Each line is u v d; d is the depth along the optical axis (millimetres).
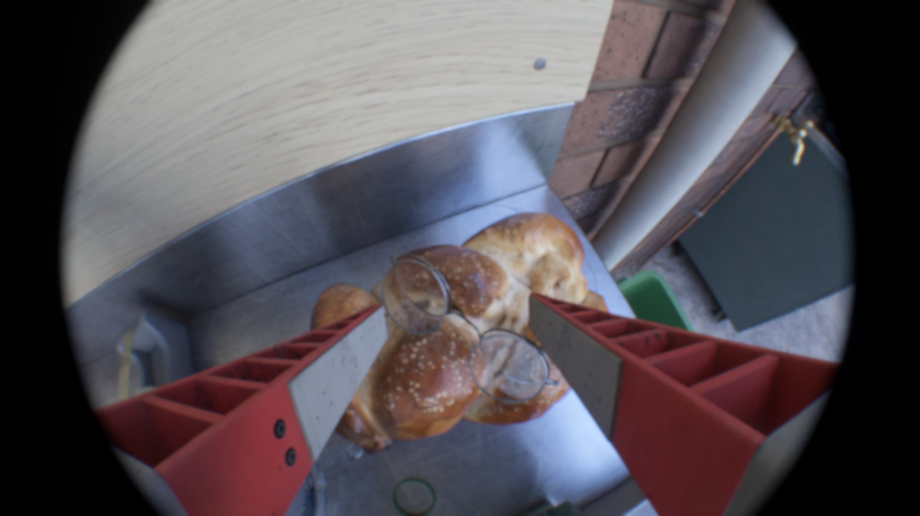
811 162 448
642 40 167
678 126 231
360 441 141
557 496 148
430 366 130
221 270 187
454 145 189
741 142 474
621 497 128
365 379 150
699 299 1104
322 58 100
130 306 157
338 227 212
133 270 134
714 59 158
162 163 94
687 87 238
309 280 232
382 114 139
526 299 164
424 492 153
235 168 122
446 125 163
